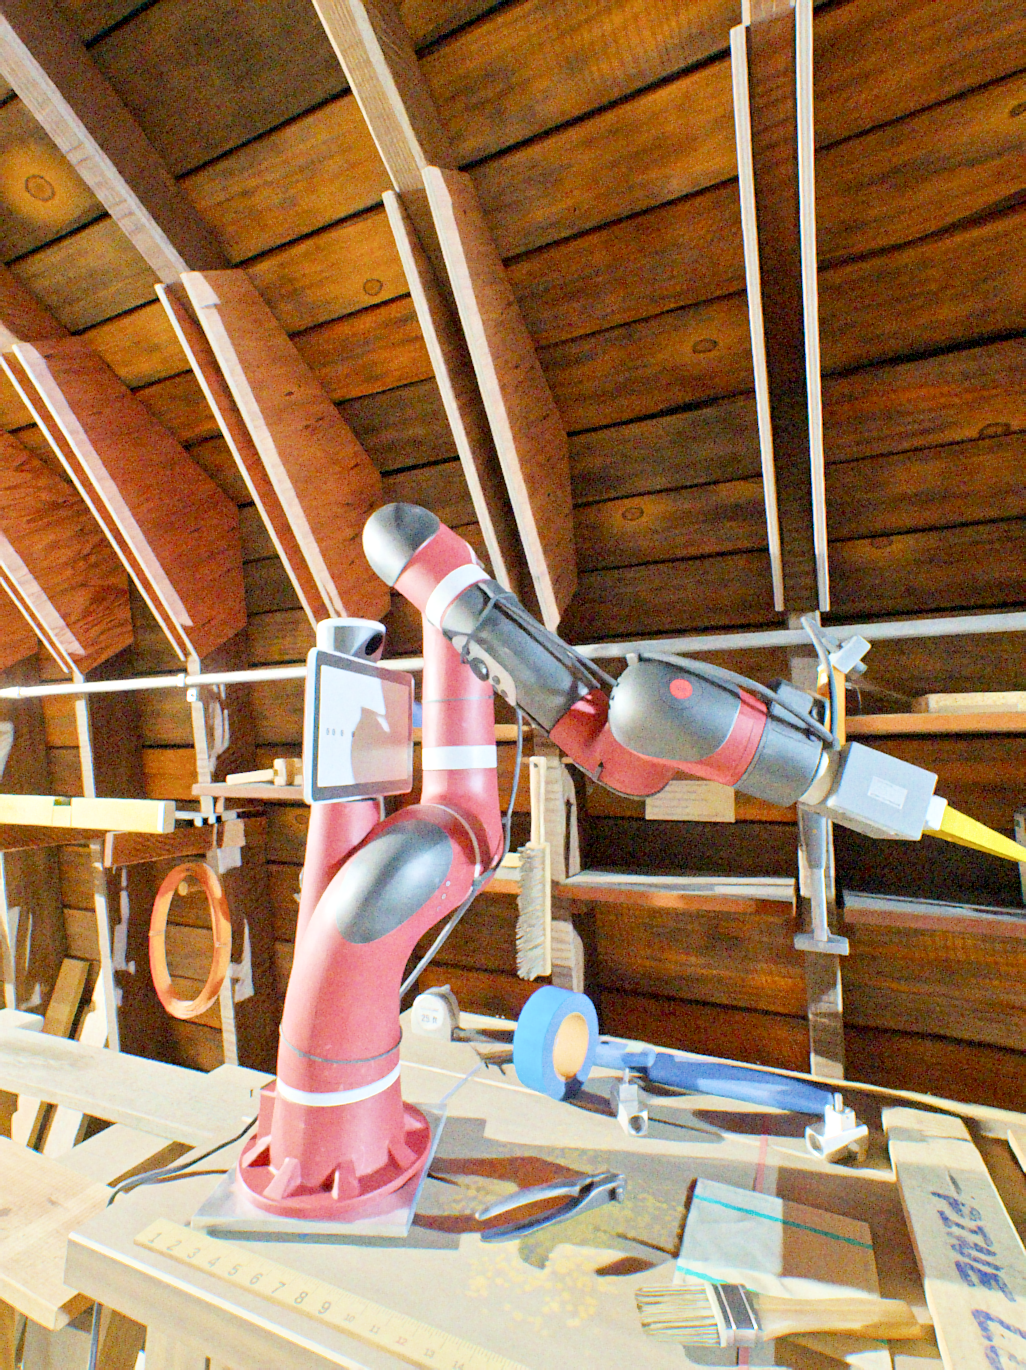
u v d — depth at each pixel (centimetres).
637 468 112.5
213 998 131.5
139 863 165.7
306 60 79.0
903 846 99.5
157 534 129.9
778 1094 84.0
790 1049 108.0
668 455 110.2
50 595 148.5
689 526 109.4
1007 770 93.6
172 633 138.2
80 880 182.7
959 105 72.3
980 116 72.8
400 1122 72.6
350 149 85.8
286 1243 61.4
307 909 72.7
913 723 81.9
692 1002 114.6
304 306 105.5
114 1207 66.8
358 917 67.3
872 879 101.5
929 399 94.6
